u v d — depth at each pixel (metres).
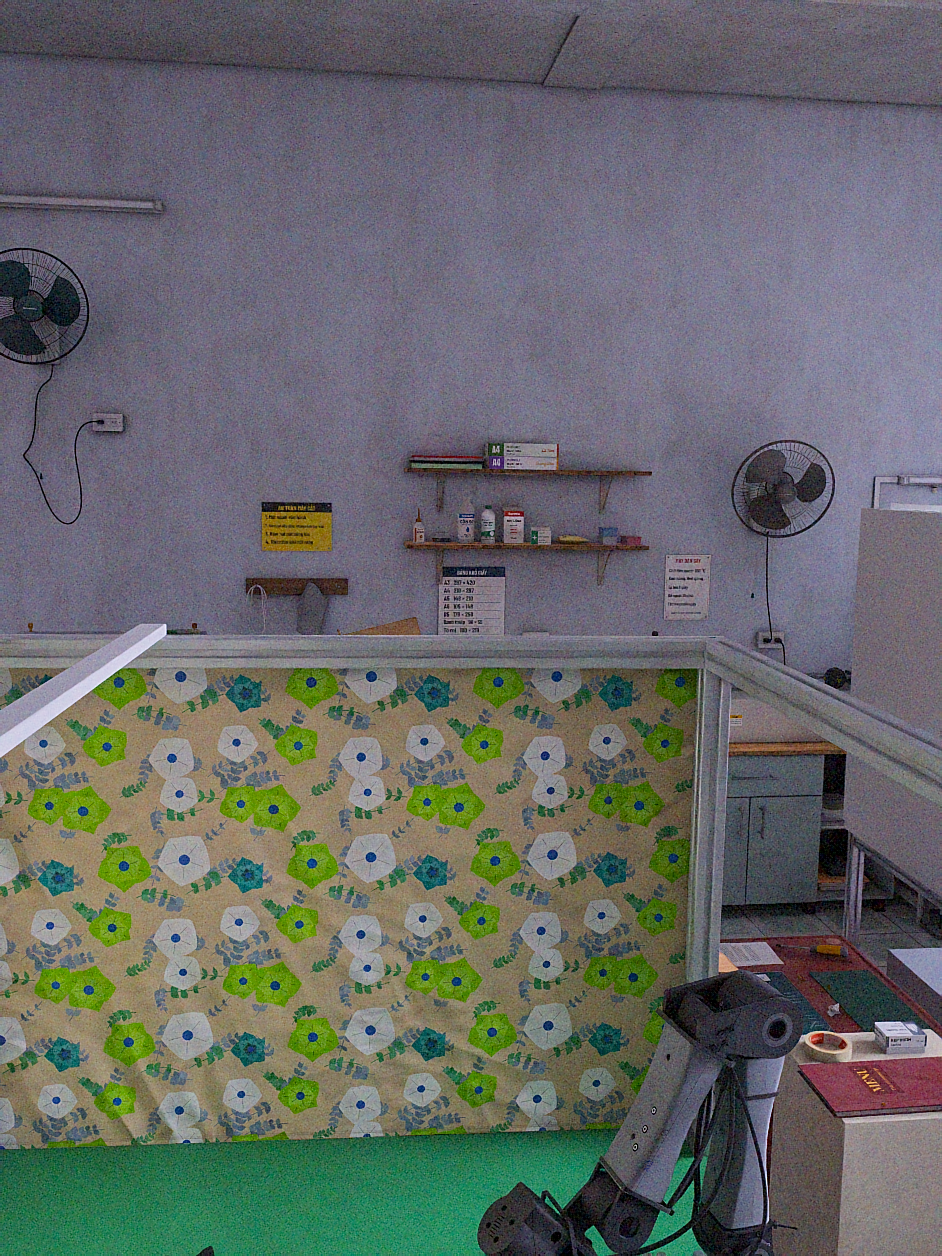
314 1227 1.474
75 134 4.567
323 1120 1.669
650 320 4.945
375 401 4.849
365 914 1.633
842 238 5.000
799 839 4.720
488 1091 1.685
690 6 3.929
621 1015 1.687
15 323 4.406
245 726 1.583
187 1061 1.640
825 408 5.093
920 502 5.205
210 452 4.794
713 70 4.576
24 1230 1.460
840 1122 2.180
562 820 1.639
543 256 4.854
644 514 5.056
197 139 4.625
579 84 4.727
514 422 4.932
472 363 4.877
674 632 5.145
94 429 4.690
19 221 4.584
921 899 4.709
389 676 1.591
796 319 5.023
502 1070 1.683
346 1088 1.666
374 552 4.933
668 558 5.091
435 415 4.887
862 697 3.451
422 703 1.600
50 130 4.553
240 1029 1.640
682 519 5.080
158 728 1.573
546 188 4.818
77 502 4.755
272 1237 1.454
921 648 3.093
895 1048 2.421
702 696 1.598
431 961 1.651
